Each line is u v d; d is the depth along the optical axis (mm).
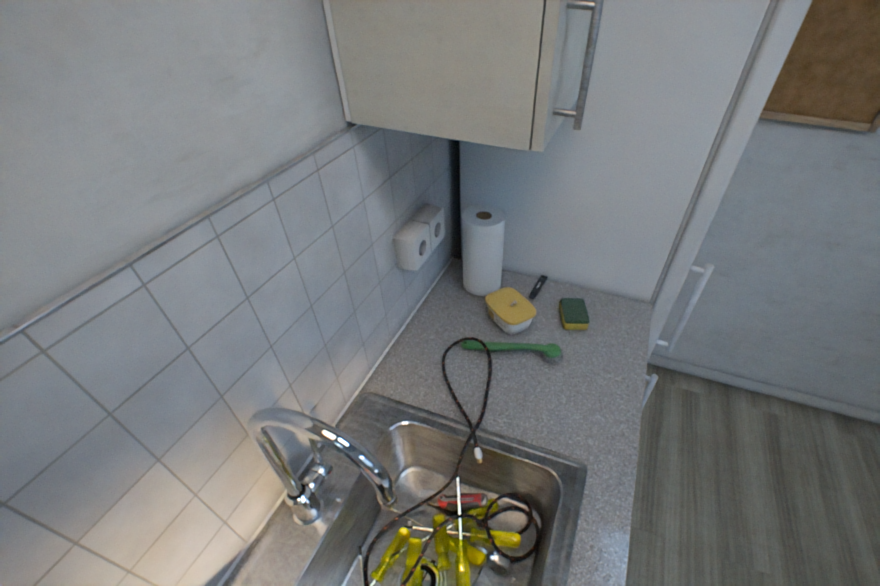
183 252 474
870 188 1400
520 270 1298
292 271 651
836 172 1402
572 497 789
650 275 1158
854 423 1989
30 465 385
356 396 945
